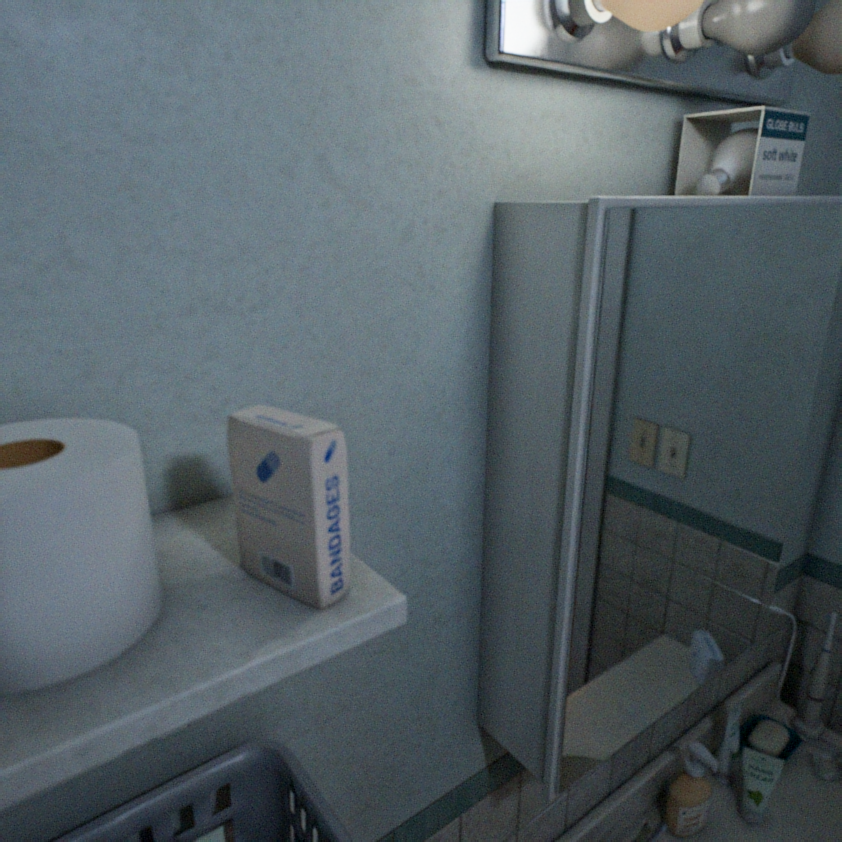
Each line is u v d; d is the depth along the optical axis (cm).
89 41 38.4
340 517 36.3
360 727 67.4
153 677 31.7
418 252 56.3
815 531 131.9
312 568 36.0
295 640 34.3
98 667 32.4
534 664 68.5
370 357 56.2
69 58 38.0
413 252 56.0
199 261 45.4
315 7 45.7
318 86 47.3
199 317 46.4
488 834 87.5
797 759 123.9
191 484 49.3
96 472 30.5
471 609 73.4
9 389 40.5
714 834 109.3
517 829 92.1
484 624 74.4
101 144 40.1
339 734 65.9
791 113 67.9
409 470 62.3
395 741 71.4
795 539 128.5
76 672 31.8
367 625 36.7
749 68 74.8
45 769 27.6
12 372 40.3
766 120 65.4
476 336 63.0
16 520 28.5
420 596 67.8
